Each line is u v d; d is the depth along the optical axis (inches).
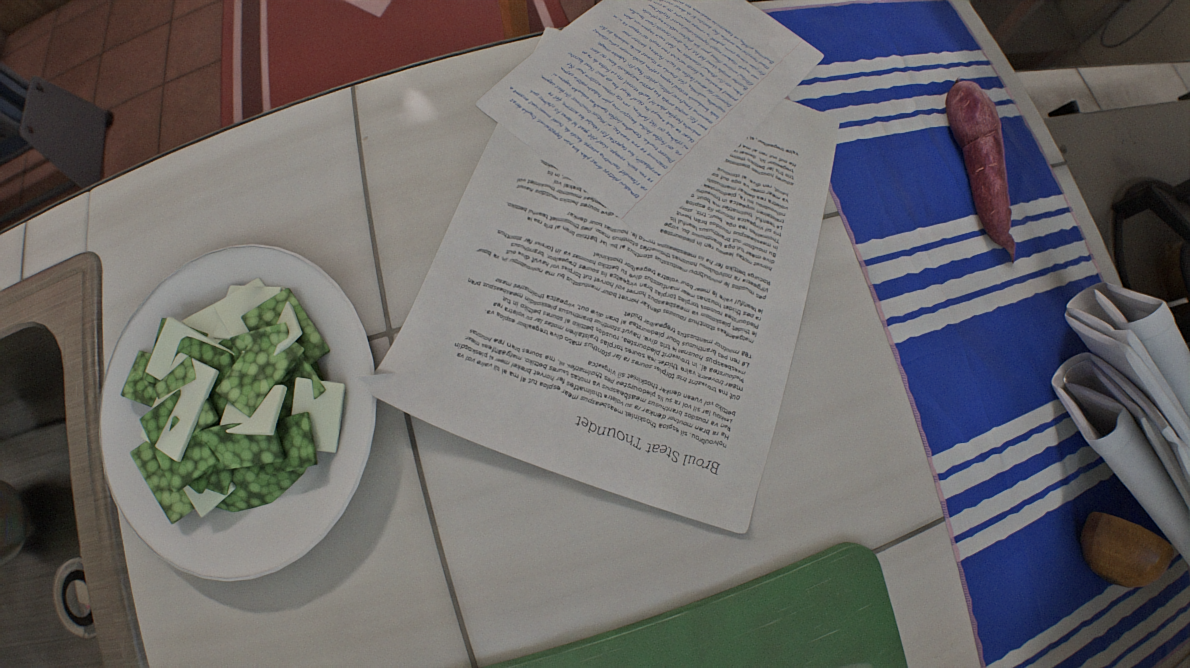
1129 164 14.54
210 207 11.24
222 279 10.24
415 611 9.52
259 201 11.29
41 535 15.61
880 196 11.73
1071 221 11.90
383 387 9.61
